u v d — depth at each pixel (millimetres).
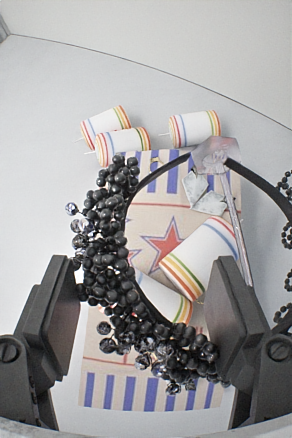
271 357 56
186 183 289
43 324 65
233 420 53
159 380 223
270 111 411
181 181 301
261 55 321
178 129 374
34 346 62
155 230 281
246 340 62
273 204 375
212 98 447
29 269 369
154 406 208
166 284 259
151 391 217
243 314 68
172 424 271
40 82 497
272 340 61
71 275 94
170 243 275
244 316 67
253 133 418
